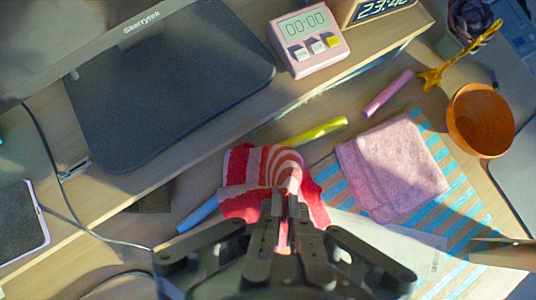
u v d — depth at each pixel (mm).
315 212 401
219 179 413
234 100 314
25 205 274
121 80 308
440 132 460
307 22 324
